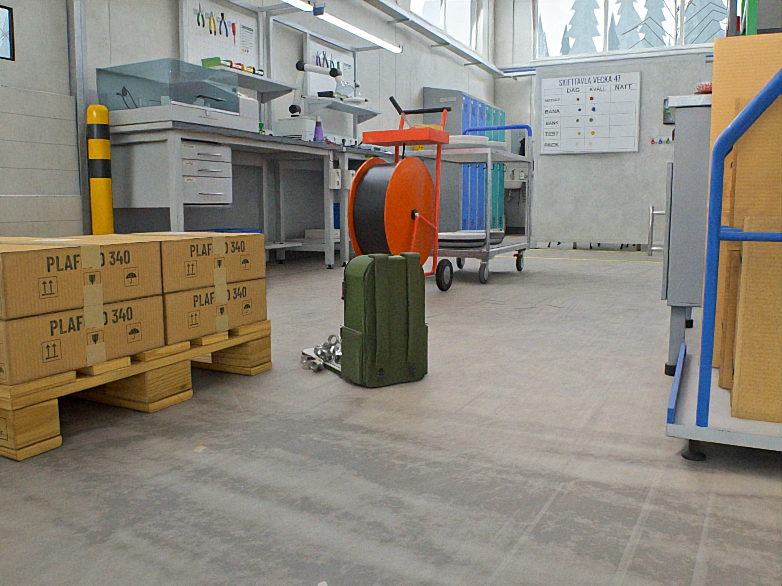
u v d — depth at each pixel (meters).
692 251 1.719
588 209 6.728
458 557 0.874
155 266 1.488
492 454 1.240
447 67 8.552
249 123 3.854
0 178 3.067
